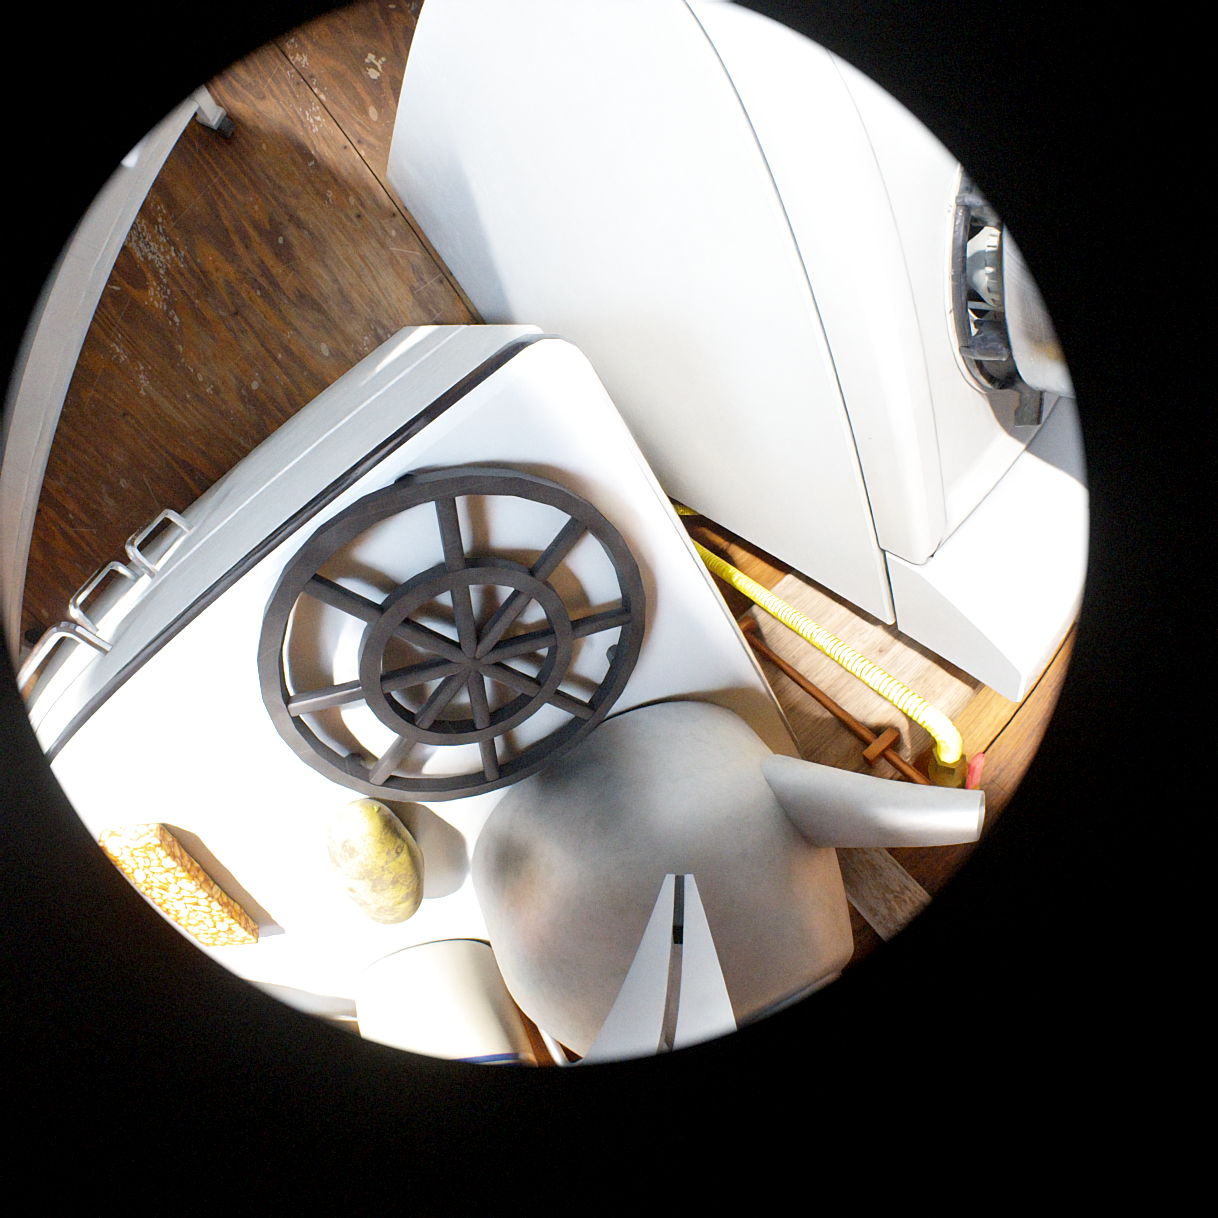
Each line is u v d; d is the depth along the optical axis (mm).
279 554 184
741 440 434
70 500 860
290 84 739
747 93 192
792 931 183
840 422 302
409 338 590
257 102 732
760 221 245
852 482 333
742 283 293
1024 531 311
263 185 795
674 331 404
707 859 201
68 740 181
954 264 240
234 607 183
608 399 207
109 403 831
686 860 202
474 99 389
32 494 669
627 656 243
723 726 277
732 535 862
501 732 233
